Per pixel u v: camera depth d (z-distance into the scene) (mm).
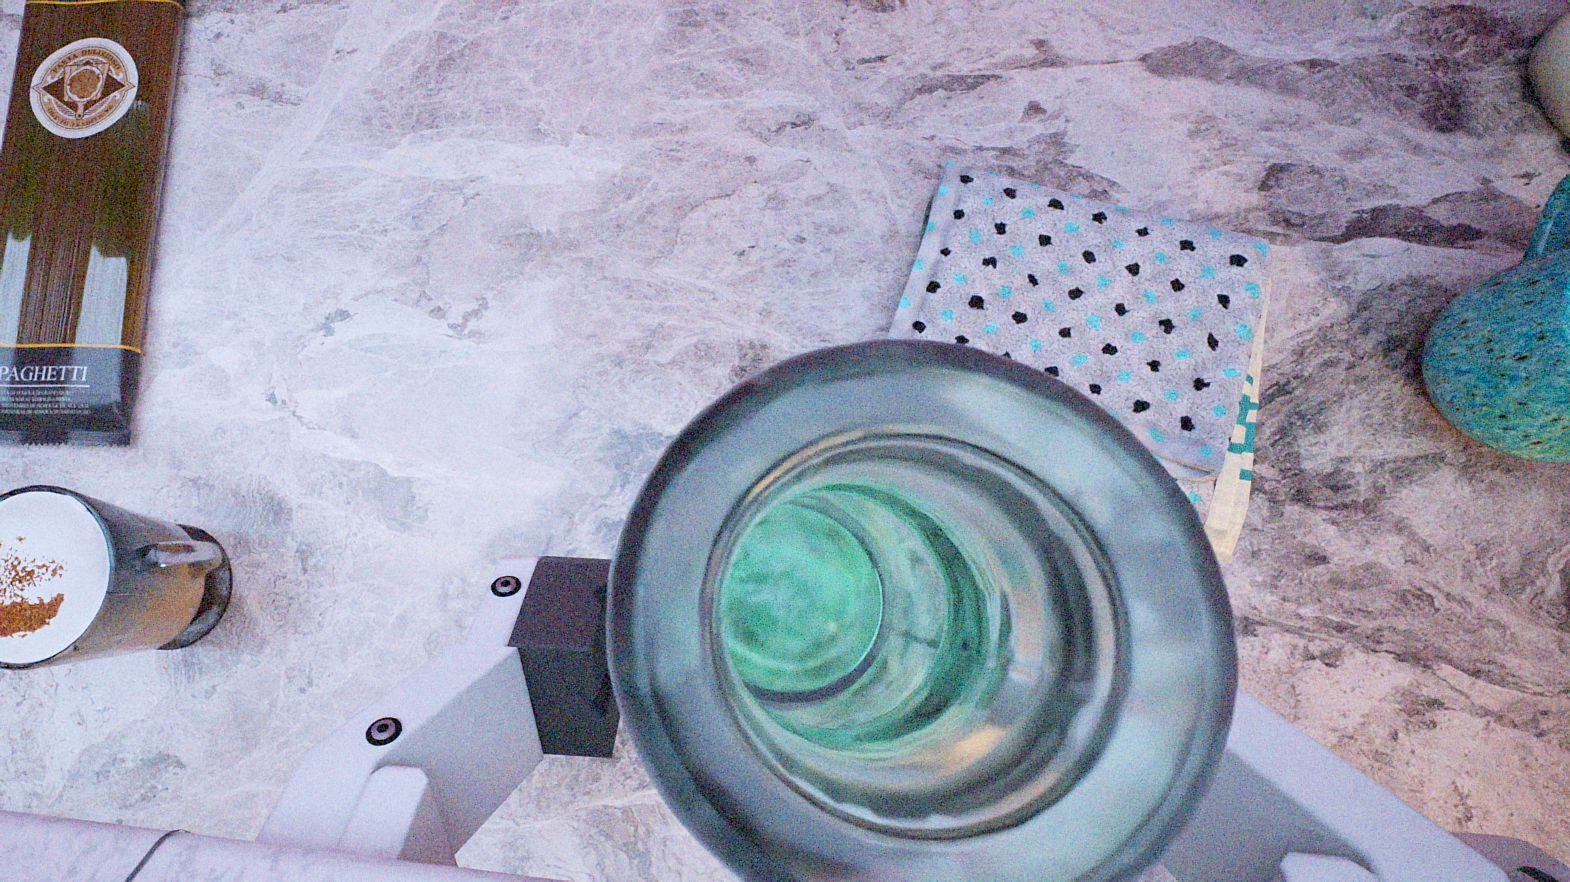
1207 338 445
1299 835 69
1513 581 437
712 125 530
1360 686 435
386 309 526
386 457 508
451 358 516
